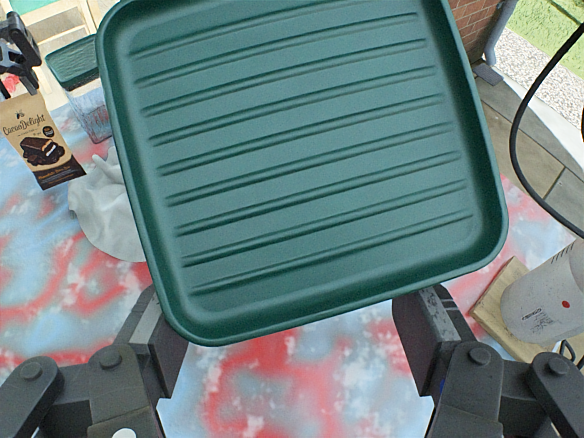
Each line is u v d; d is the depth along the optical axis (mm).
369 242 97
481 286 481
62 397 69
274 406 383
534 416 68
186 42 93
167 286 91
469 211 98
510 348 420
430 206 98
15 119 392
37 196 506
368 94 96
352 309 91
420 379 90
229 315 96
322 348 423
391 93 96
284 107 95
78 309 421
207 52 94
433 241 98
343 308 91
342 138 96
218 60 94
